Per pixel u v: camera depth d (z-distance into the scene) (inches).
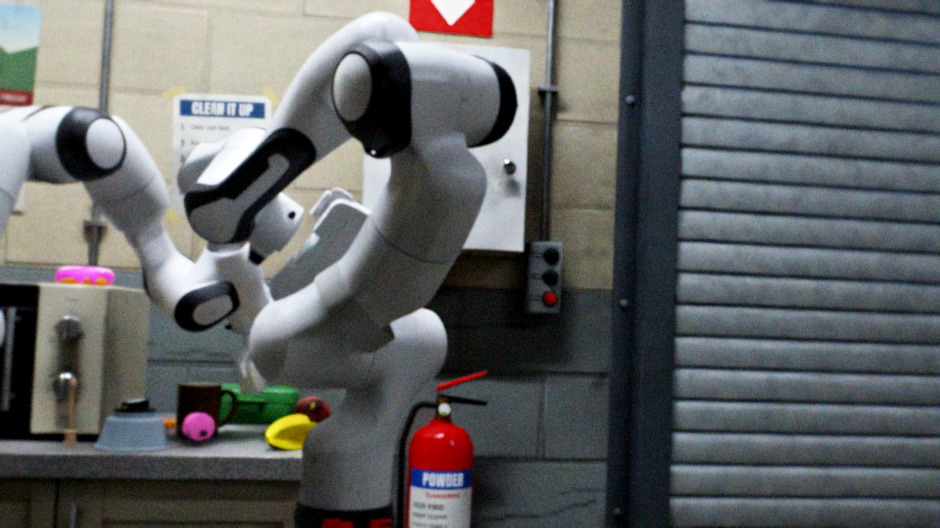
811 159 88.44
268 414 74.44
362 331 40.68
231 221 47.20
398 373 43.62
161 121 81.42
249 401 73.83
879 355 88.36
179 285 61.41
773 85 88.14
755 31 88.40
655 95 85.63
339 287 40.57
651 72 85.70
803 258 87.66
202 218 47.31
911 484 88.19
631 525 84.53
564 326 86.08
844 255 88.41
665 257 84.98
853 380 87.88
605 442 86.12
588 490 85.66
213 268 61.62
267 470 58.34
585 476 85.69
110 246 80.17
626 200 87.38
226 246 62.21
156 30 81.76
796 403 87.22
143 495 58.61
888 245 89.14
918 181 89.94
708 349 85.72
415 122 36.90
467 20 85.97
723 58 87.84
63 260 79.51
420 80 36.66
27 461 56.17
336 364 41.52
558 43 87.47
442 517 76.71
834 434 87.74
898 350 88.77
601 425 86.14
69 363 61.25
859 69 90.07
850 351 87.93
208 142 81.80
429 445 77.35
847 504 87.17
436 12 85.55
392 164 38.56
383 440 43.05
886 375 88.75
